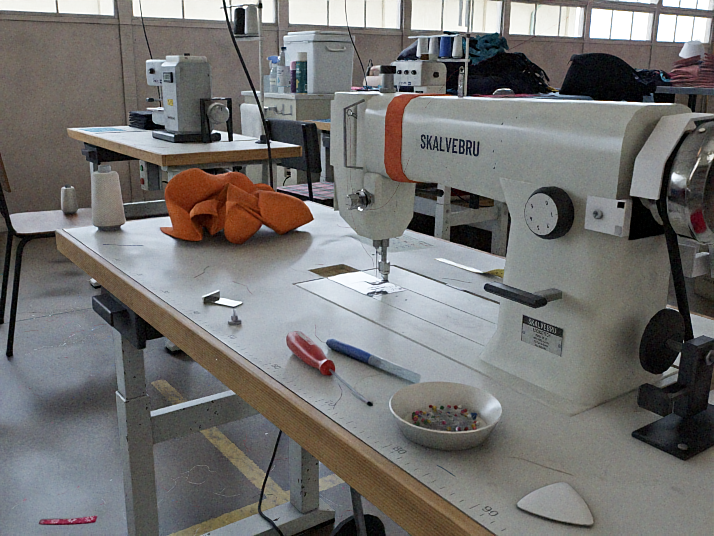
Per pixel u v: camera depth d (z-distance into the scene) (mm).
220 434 2116
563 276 662
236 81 5312
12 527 1684
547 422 624
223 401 1478
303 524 1659
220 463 1963
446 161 776
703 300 3384
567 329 666
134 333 1123
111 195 1302
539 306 638
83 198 4865
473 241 3981
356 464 582
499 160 713
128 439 1363
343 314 890
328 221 1418
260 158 2641
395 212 946
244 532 1591
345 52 4275
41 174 4677
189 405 1439
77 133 3233
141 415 1367
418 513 522
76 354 2686
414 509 525
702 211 567
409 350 779
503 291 665
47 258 3996
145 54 4888
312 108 4150
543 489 516
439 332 833
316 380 703
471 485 529
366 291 981
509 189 704
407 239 1276
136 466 1385
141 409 1364
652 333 622
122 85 4846
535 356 701
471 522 486
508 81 4276
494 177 722
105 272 1097
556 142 650
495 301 948
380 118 859
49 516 1726
